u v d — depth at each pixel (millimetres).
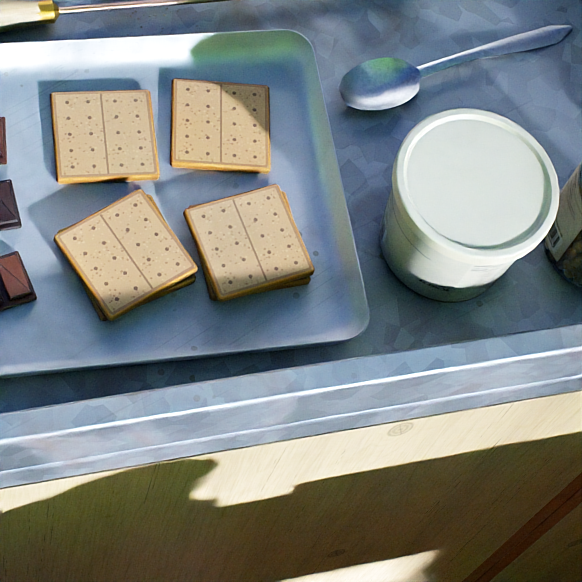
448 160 876
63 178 909
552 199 874
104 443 825
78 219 905
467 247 849
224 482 948
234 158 936
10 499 877
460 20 1029
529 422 987
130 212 899
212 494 967
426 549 1274
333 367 839
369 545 1209
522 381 901
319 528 1118
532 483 1146
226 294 885
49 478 858
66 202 909
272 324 895
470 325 923
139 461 868
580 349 874
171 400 813
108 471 873
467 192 868
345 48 1001
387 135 976
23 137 924
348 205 946
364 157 965
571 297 944
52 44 940
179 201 922
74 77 950
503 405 937
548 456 1081
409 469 1024
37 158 919
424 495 1101
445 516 1178
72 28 971
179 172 932
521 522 1265
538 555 1417
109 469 873
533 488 1162
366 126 976
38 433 793
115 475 882
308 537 1136
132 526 992
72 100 935
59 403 854
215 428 846
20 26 954
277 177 942
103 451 837
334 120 974
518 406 947
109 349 870
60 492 887
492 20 1034
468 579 1445
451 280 889
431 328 917
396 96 986
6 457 808
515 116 1000
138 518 978
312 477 986
